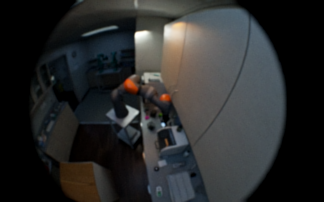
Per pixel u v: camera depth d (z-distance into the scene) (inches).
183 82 20.95
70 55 63.90
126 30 102.79
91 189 19.04
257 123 4.42
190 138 18.63
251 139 4.88
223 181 6.95
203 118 14.15
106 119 90.07
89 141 65.91
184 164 32.38
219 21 6.12
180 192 22.55
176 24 18.74
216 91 10.74
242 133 6.30
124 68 127.42
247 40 3.75
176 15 33.47
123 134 66.19
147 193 41.54
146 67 67.01
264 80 3.32
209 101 12.46
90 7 10.43
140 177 51.35
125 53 129.92
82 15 13.16
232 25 4.58
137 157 64.15
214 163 10.11
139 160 62.34
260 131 3.88
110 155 61.17
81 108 97.06
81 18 15.41
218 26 6.80
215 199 6.40
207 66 11.83
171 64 27.81
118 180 46.19
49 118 35.40
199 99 15.15
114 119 49.77
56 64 85.47
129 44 120.83
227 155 7.96
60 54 43.72
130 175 51.44
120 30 95.89
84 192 15.67
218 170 8.81
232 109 8.06
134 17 40.80
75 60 78.47
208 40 9.91
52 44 18.71
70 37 35.41
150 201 36.28
